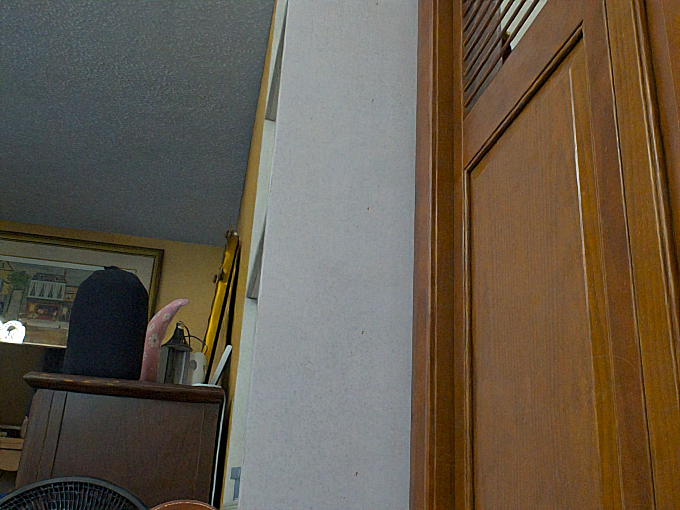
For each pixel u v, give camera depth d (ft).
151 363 6.679
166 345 6.119
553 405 2.423
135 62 8.512
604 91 2.325
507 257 2.965
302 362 3.544
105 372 5.686
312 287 3.690
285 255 3.720
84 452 5.358
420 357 3.543
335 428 3.465
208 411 5.630
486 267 3.184
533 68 2.922
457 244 3.592
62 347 11.959
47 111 9.673
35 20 7.872
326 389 3.522
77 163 11.086
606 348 2.173
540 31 2.897
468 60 3.907
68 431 5.386
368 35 4.320
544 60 2.825
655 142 2.024
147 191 11.919
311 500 3.327
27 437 5.306
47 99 9.389
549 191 2.652
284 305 3.626
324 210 3.856
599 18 2.417
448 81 4.022
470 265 3.451
